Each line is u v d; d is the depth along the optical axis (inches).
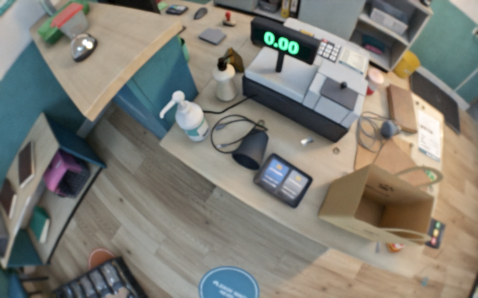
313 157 22.03
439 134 21.58
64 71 14.25
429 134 21.83
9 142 29.33
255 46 30.94
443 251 30.76
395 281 31.10
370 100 25.25
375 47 65.20
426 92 57.62
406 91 24.43
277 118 24.65
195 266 39.70
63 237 40.61
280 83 20.70
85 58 14.46
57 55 15.97
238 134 23.92
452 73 50.02
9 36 20.95
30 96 33.20
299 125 24.05
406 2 46.12
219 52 30.67
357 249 16.40
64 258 36.95
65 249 38.64
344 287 33.78
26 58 28.14
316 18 63.79
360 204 18.86
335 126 19.81
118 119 60.76
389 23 48.48
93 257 38.80
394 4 50.37
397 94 24.22
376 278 33.17
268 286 36.51
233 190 20.83
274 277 37.61
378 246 16.06
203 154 22.94
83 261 37.66
